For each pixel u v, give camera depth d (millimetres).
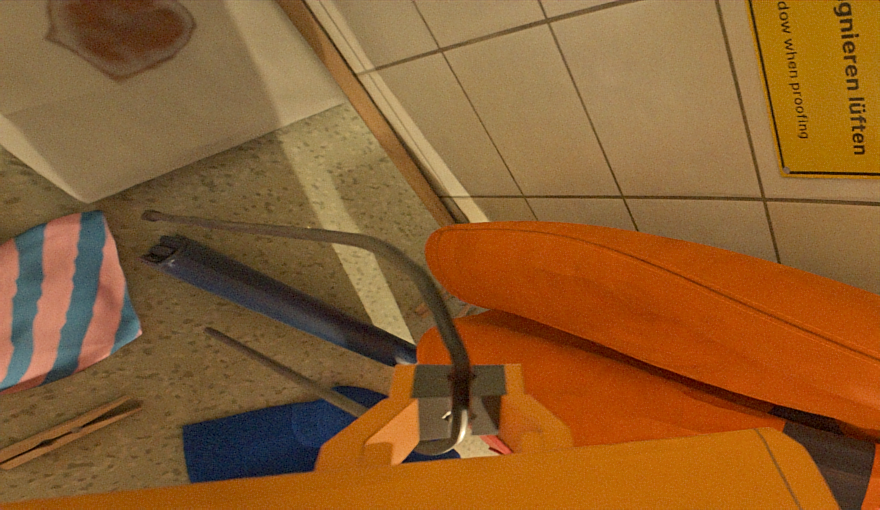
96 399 300
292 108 369
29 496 275
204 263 290
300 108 373
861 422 328
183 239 287
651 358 338
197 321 345
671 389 366
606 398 368
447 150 457
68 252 278
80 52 263
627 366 392
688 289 248
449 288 422
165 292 327
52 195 271
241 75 336
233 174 354
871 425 329
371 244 131
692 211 385
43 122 253
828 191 323
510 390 131
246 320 374
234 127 339
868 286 370
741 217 370
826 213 337
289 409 407
